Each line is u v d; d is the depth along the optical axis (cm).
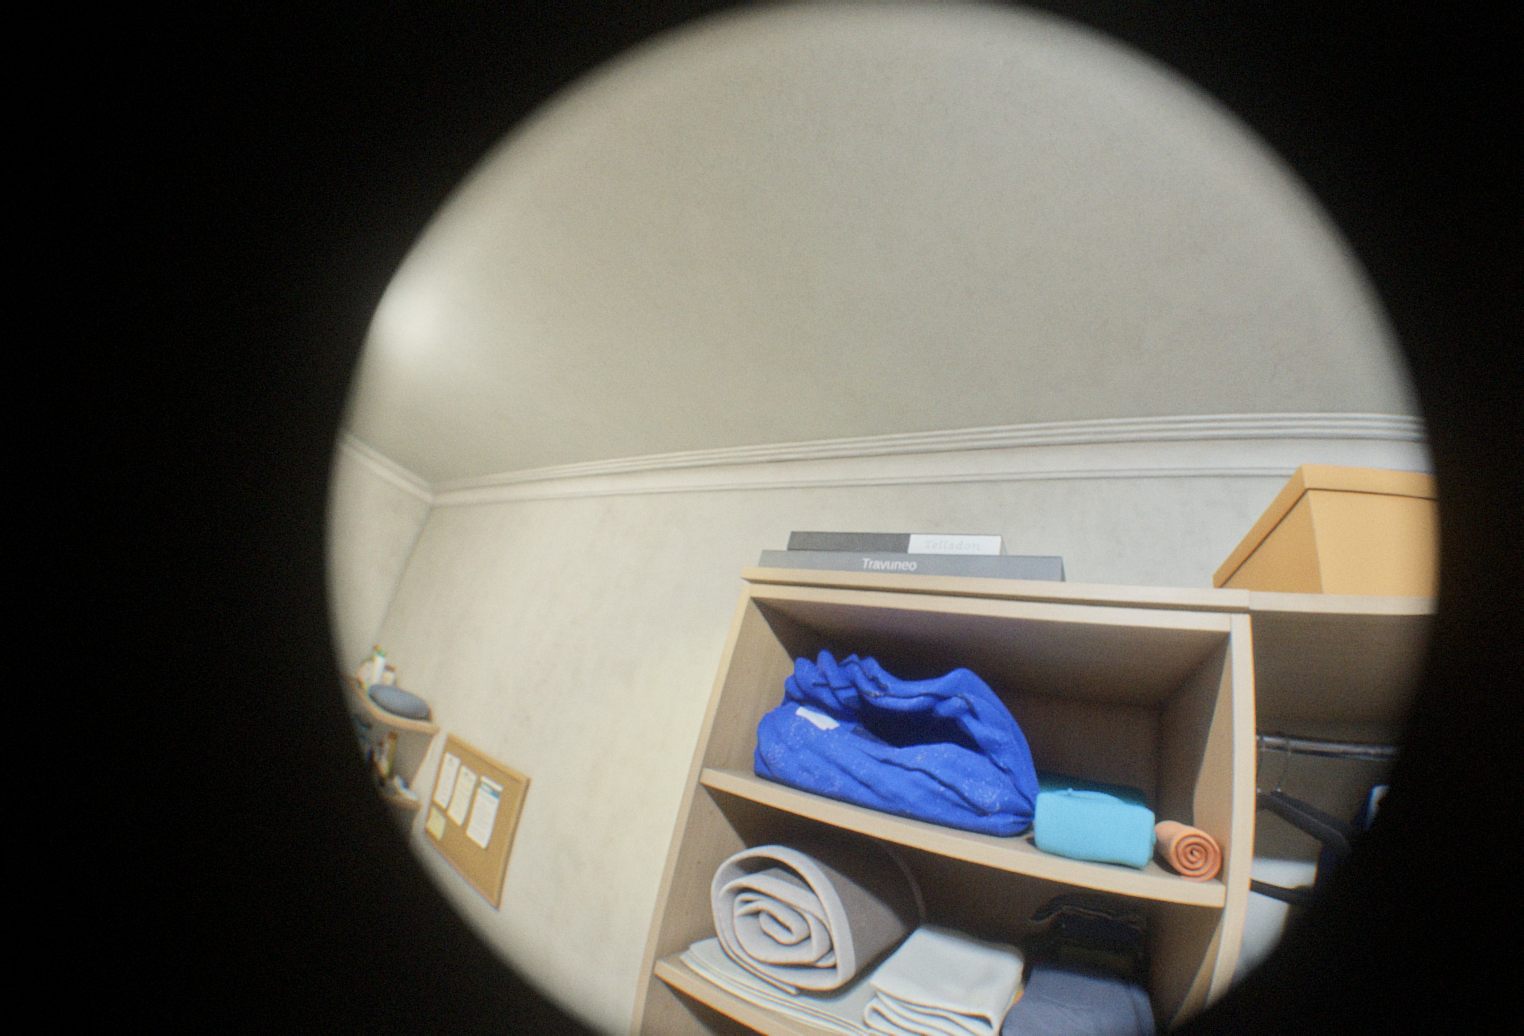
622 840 122.6
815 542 70.5
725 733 64.5
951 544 62.6
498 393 146.9
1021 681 90.5
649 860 117.3
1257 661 60.3
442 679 186.1
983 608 55.2
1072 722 95.4
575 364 126.4
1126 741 90.3
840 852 67.4
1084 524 112.7
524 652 170.1
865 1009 44.7
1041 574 55.1
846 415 127.0
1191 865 39.7
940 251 79.4
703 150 68.7
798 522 145.5
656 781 126.4
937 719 59.9
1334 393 85.0
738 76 57.7
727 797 64.8
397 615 228.8
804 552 69.8
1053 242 73.6
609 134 66.8
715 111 62.8
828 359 109.0
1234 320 77.8
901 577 60.1
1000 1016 43.4
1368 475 50.0
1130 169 60.4
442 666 189.8
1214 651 51.0
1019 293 83.9
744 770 68.1
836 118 62.0
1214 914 38.6
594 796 131.8
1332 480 51.2
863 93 58.3
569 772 138.9
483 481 222.8
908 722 70.6
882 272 85.5
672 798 122.5
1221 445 103.3
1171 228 66.5
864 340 101.7
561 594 174.9
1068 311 85.1
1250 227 62.4
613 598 162.6
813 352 107.8
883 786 53.7
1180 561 101.2
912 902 70.7
